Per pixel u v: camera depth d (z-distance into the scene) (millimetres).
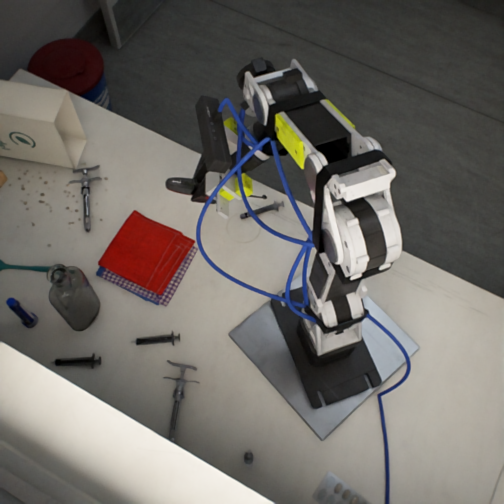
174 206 1138
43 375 611
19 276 1072
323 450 952
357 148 675
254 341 1015
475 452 954
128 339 1025
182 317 1043
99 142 1198
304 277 804
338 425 959
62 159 1142
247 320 1031
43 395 602
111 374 999
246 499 564
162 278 1063
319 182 632
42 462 575
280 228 1121
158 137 1205
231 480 571
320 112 725
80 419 593
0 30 2032
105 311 1046
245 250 1100
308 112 729
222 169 842
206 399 984
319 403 962
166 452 580
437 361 1017
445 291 1072
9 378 609
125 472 572
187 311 1048
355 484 931
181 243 1097
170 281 1066
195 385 993
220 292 1064
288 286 781
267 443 955
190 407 978
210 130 845
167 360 997
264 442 956
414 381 1001
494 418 977
